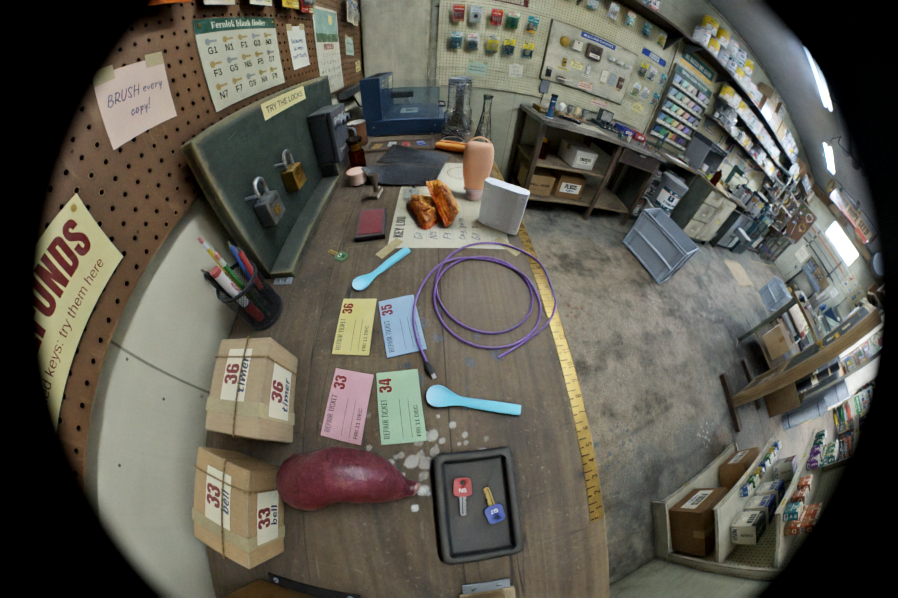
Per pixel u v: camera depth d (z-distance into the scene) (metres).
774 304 1.702
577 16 0.899
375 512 0.206
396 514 0.208
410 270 0.422
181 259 0.205
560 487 0.235
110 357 0.074
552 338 0.365
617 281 1.717
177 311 0.198
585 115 1.565
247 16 0.134
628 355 1.339
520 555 0.180
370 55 0.807
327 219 0.495
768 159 1.390
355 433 0.260
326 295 0.378
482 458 0.250
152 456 0.095
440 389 0.304
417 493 0.227
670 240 1.519
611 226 2.177
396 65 0.883
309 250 0.436
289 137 0.377
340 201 0.539
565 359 0.343
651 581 0.378
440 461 0.243
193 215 0.220
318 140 0.484
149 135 0.090
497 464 0.252
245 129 0.239
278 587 0.100
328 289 0.386
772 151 1.153
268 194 0.325
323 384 0.294
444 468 0.245
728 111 1.051
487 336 0.360
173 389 0.169
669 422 1.058
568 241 1.932
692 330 1.489
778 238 2.262
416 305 0.382
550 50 1.183
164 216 0.154
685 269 1.958
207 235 0.258
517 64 1.320
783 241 2.294
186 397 0.191
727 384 1.134
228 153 0.219
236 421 0.177
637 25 0.816
